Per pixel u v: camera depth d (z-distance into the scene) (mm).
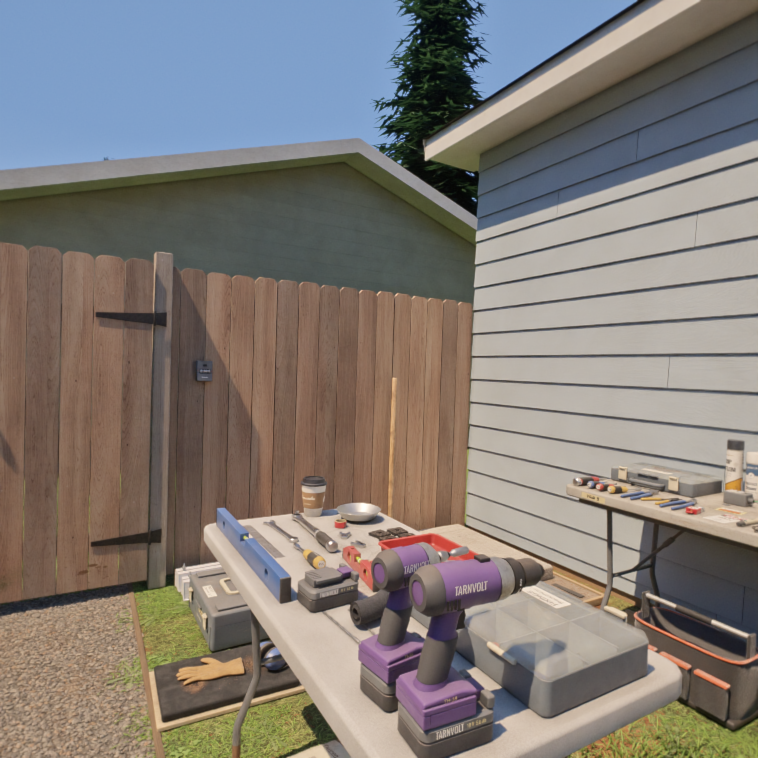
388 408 3671
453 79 21796
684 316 2615
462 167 4273
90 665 2120
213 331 3045
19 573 2524
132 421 2752
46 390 2553
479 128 3547
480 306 3958
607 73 2885
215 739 1721
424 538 1490
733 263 2425
